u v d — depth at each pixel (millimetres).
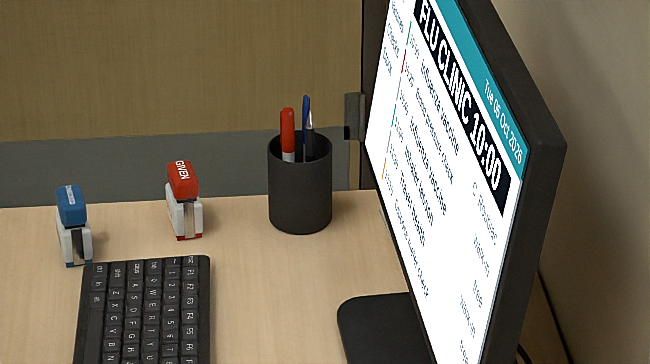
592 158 1505
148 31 2883
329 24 2910
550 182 1210
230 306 1696
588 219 1532
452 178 1406
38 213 1845
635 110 1352
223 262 1764
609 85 1431
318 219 1803
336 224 1827
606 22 1431
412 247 1530
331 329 1663
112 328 1630
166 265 1718
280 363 1617
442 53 1452
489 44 1324
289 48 2928
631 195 1377
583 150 1538
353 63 2957
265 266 1758
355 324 1651
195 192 1774
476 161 1337
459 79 1394
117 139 2993
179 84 2946
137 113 2969
